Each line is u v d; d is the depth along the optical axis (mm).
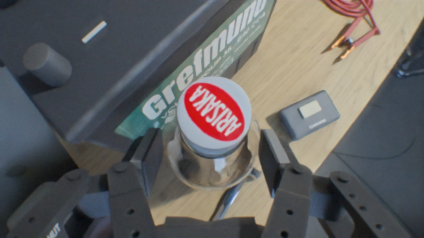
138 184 86
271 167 112
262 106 325
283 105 327
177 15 125
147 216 66
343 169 1161
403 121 1251
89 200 88
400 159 1188
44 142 691
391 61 357
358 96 336
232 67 287
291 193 77
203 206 285
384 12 386
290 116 302
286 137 314
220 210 276
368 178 1152
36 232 62
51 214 70
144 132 188
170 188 289
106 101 112
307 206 71
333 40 361
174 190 289
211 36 166
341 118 325
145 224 64
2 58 115
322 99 310
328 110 306
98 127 125
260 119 319
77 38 119
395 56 361
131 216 66
